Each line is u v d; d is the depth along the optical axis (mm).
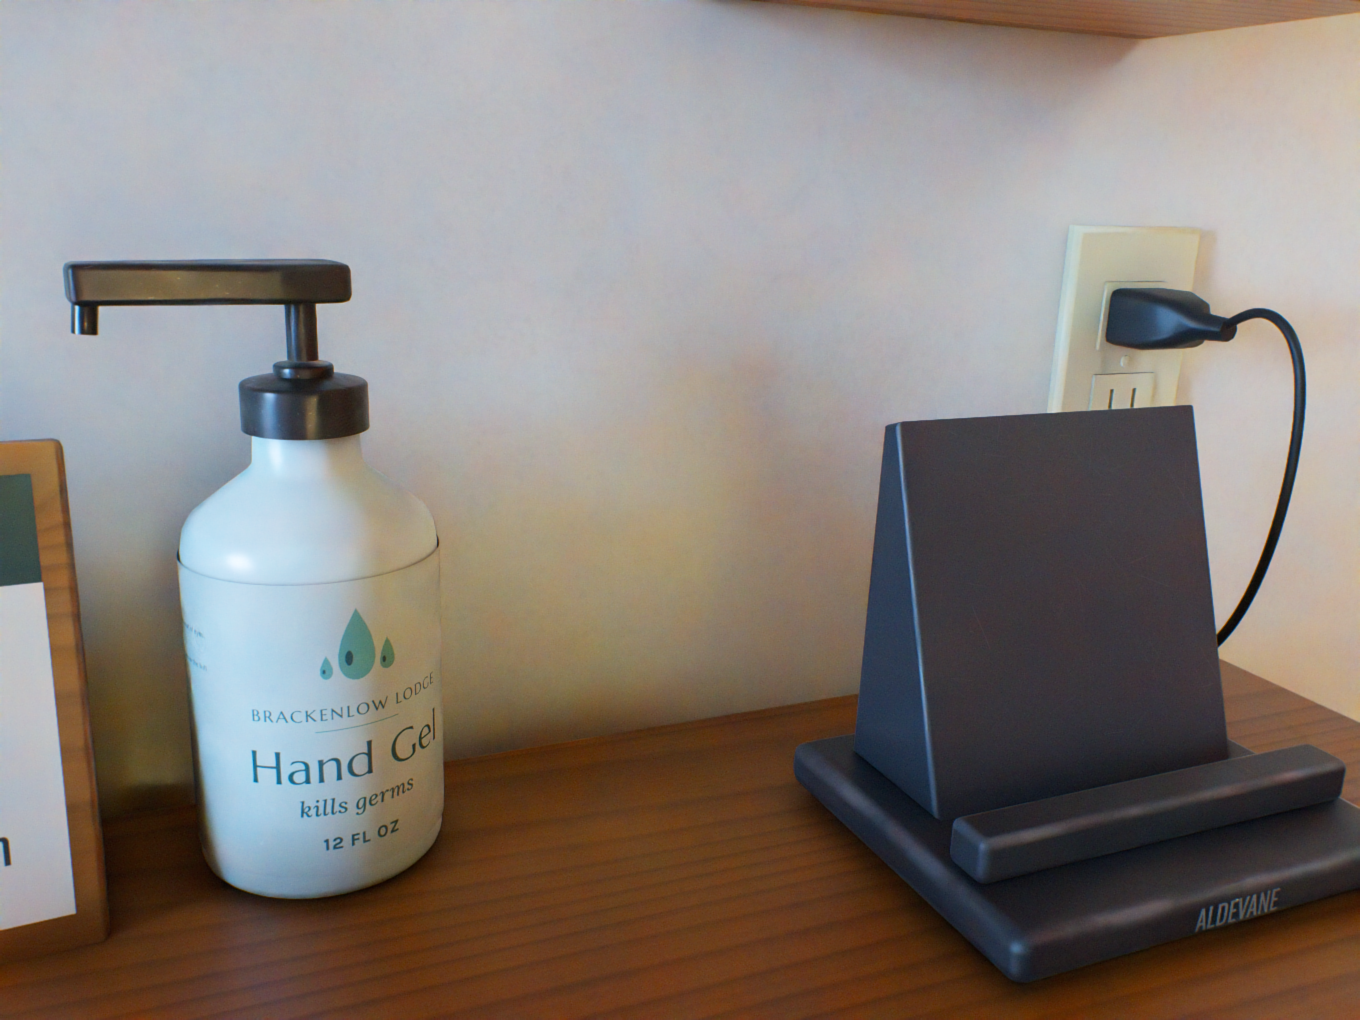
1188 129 510
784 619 490
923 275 475
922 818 359
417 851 353
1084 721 381
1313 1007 310
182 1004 296
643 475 447
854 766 389
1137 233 507
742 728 453
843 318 465
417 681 338
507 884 349
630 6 401
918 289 476
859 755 396
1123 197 506
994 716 368
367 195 382
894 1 406
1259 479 583
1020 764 370
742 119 427
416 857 352
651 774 416
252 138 364
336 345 390
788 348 459
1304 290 563
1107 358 518
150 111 352
